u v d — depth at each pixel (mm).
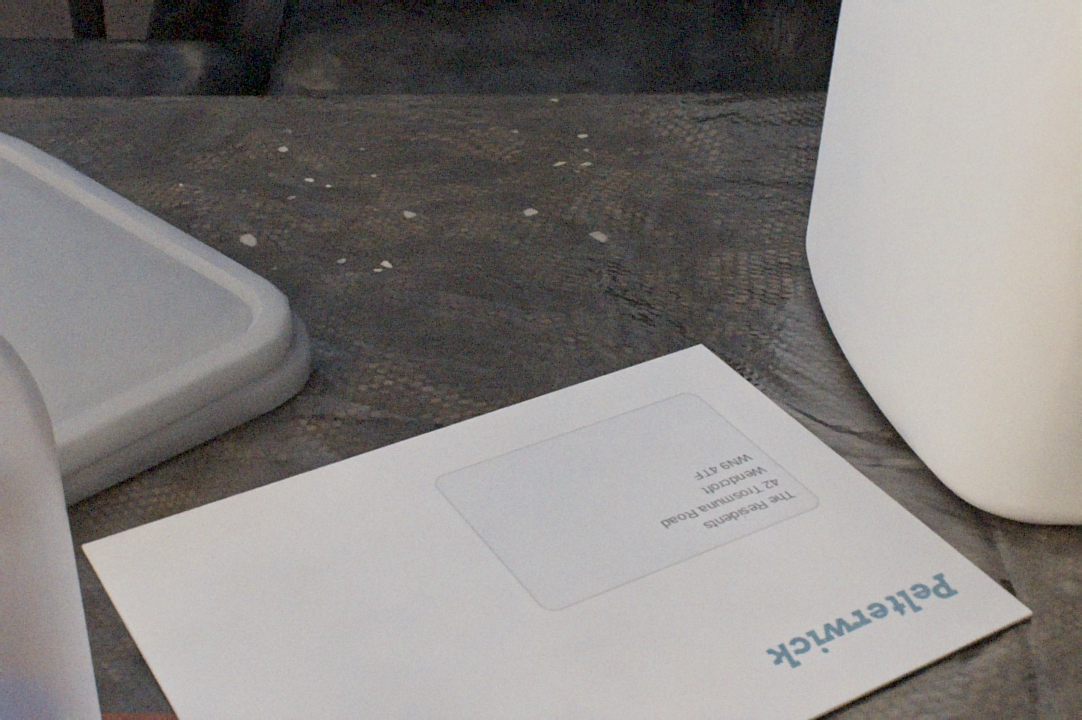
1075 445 477
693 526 491
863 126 538
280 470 510
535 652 443
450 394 549
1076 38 420
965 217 472
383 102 732
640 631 451
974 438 489
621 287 612
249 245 628
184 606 453
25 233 586
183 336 532
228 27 1752
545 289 608
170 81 1454
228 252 623
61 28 2631
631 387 553
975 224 468
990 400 479
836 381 564
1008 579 479
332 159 690
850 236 556
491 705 426
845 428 541
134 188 663
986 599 468
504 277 615
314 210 653
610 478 510
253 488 502
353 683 431
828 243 584
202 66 1490
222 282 563
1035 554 489
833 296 576
